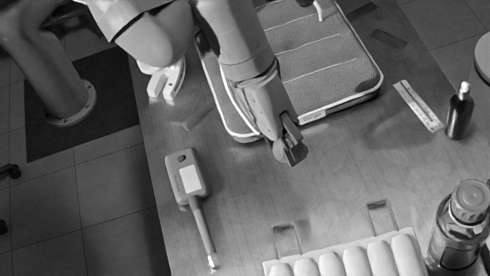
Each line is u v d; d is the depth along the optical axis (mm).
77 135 2322
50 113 1181
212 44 761
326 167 1004
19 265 2005
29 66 1039
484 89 1658
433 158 974
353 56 1086
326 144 1032
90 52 2614
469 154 965
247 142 1065
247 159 1043
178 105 1149
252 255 930
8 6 945
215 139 1082
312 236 931
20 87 2568
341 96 1035
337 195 967
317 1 1182
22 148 2342
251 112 844
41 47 1020
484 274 834
